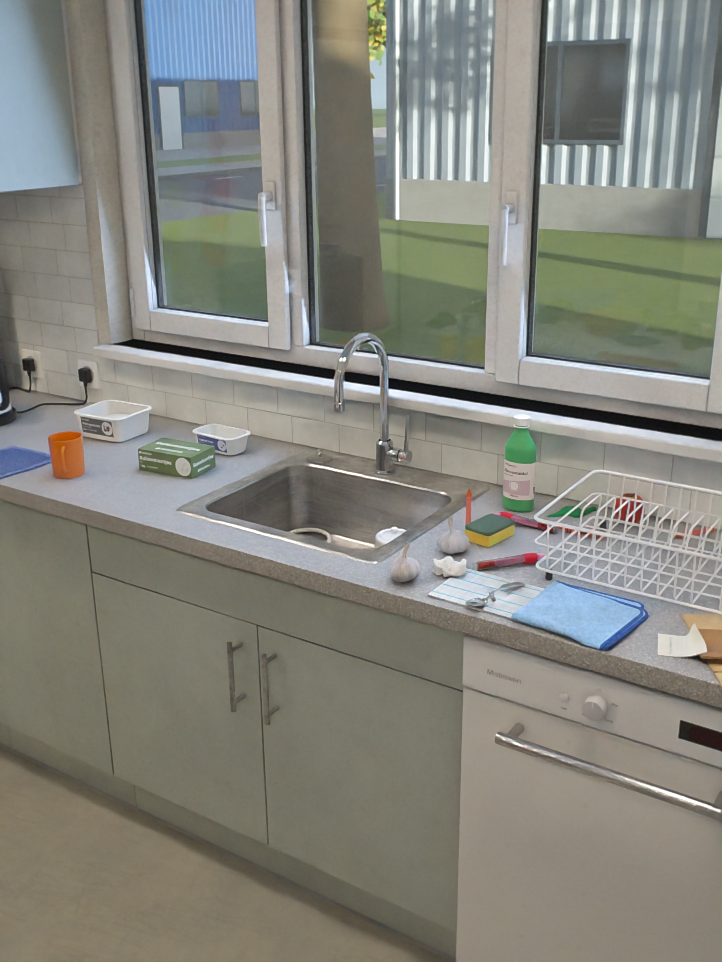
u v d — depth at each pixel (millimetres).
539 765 1859
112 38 2775
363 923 2372
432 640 1948
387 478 2489
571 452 2316
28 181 2749
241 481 2478
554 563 1978
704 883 1742
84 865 2561
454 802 2038
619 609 1827
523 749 1792
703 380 2200
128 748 2582
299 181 2614
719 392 2164
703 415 2220
